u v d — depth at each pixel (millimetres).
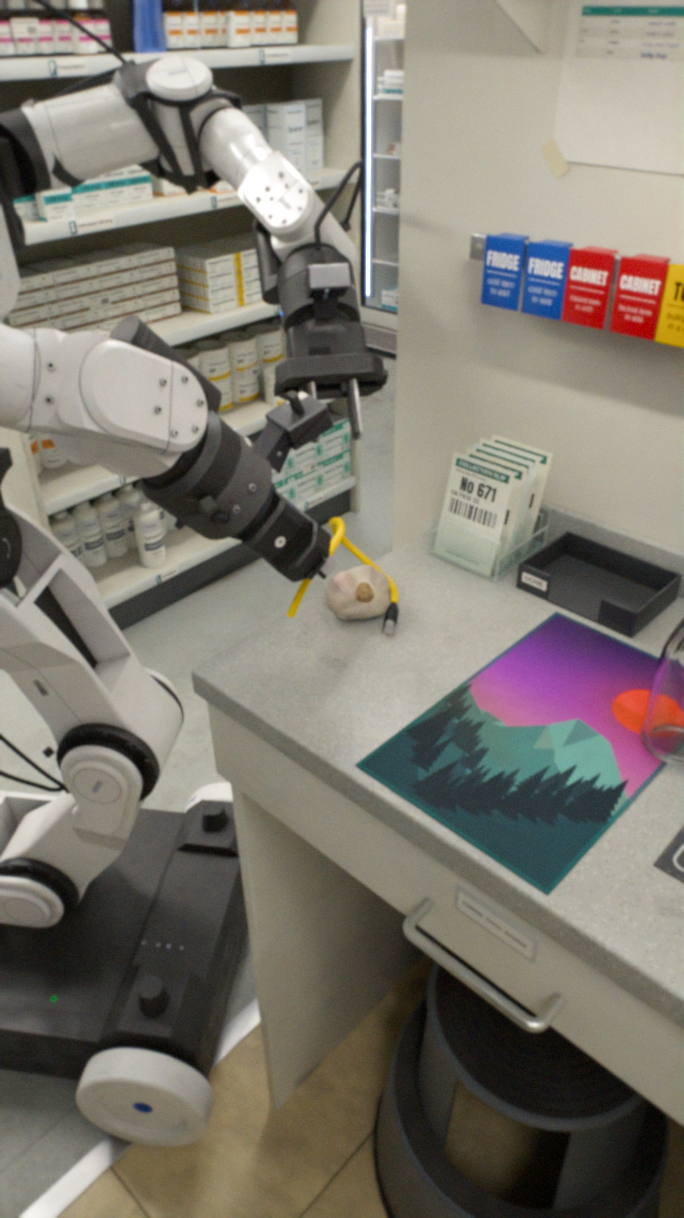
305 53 2094
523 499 942
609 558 952
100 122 1023
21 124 996
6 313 942
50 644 1040
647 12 716
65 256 2095
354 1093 1371
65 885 1332
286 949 1161
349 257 1000
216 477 667
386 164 4056
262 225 980
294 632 879
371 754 729
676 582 893
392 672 823
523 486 919
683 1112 610
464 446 1054
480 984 659
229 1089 1380
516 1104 953
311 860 1116
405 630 879
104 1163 1291
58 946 1405
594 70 764
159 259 2143
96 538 2399
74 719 1136
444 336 1004
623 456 910
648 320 783
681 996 548
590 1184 1030
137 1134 1294
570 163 816
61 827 1273
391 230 4255
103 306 2081
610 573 956
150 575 2401
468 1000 1055
